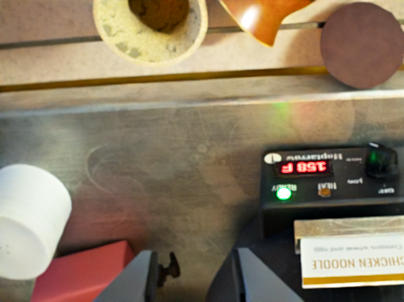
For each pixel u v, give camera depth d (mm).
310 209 553
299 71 706
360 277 472
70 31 634
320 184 572
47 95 650
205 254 746
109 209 703
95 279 680
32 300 676
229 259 604
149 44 522
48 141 646
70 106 625
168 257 750
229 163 661
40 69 661
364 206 550
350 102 613
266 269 176
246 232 642
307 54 649
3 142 647
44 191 651
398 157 601
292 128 633
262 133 637
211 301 590
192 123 630
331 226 519
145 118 627
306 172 584
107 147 650
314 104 615
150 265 182
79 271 699
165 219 711
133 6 554
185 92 633
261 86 633
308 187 569
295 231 517
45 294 679
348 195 555
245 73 710
